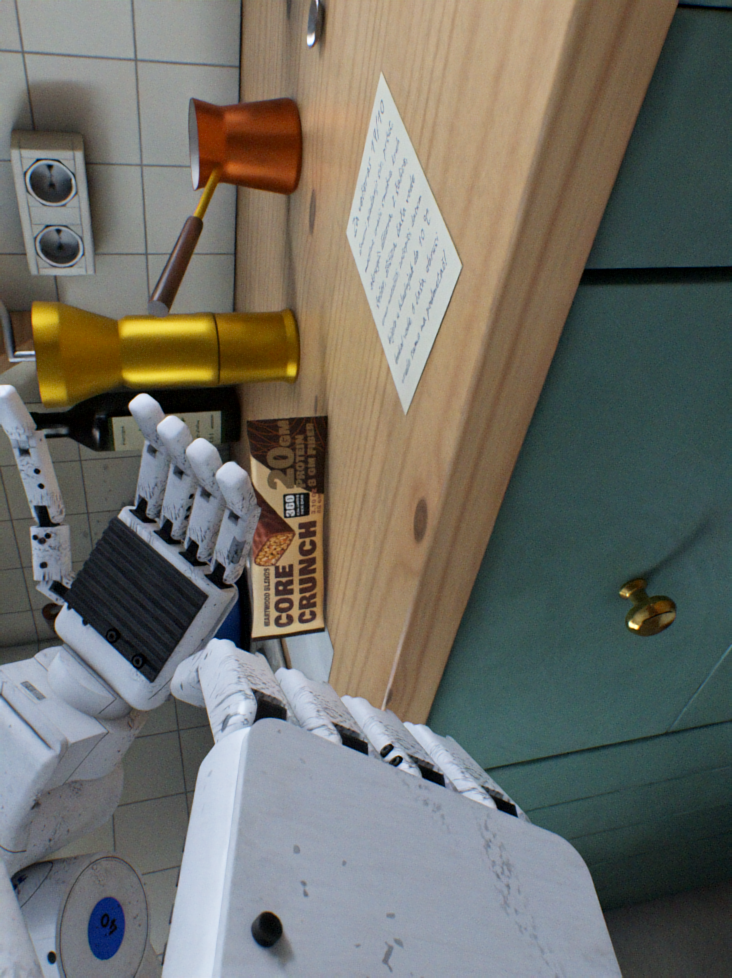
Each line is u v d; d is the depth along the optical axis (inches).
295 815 5.25
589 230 12.44
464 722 23.86
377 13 16.78
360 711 8.16
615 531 19.18
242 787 5.19
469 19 12.86
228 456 45.23
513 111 11.78
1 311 24.19
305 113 23.01
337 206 20.77
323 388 23.80
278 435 23.17
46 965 16.15
